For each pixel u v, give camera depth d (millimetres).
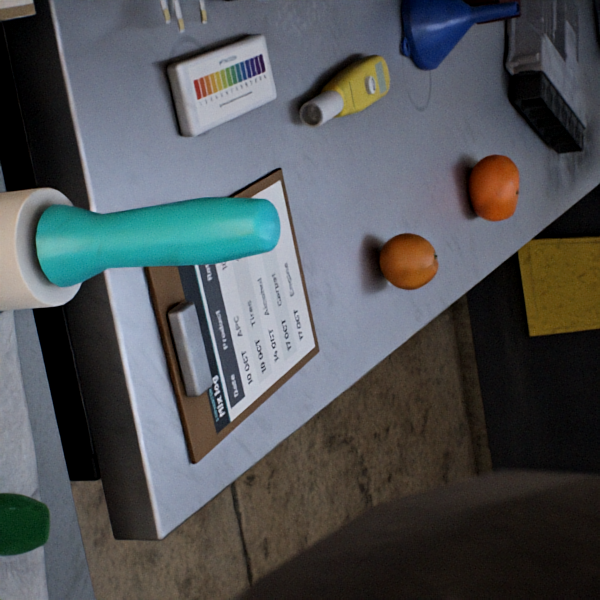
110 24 843
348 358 1130
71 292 621
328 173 1119
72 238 588
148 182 870
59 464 799
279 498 2930
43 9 792
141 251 577
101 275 823
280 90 1049
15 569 755
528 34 1589
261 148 1014
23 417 770
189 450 891
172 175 897
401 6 1294
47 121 811
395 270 1180
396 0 1283
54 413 798
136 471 851
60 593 791
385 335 1205
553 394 3918
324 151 1115
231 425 937
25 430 771
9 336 764
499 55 1564
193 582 2590
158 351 867
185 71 898
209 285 922
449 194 1380
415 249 1176
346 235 1143
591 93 1949
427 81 1344
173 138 901
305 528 3032
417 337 3722
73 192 817
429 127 1340
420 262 1176
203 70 919
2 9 691
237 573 2744
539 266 3766
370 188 1196
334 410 3210
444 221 1361
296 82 1076
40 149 818
